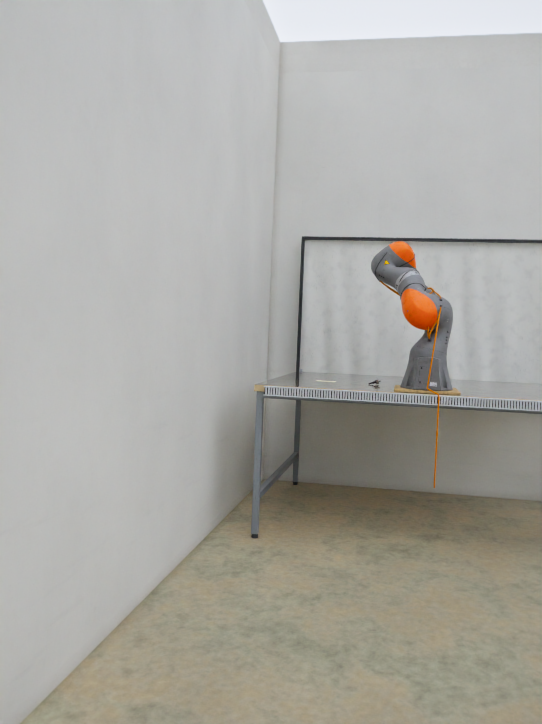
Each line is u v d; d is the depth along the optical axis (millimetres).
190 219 2925
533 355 4373
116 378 2247
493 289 4399
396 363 4534
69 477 1958
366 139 4566
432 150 4493
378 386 3566
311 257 4607
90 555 2118
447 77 4459
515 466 4473
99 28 2007
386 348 4539
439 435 4553
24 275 1677
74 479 1989
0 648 1652
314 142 4629
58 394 1872
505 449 4481
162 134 2551
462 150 4459
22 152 1643
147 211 2442
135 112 2295
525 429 4454
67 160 1858
